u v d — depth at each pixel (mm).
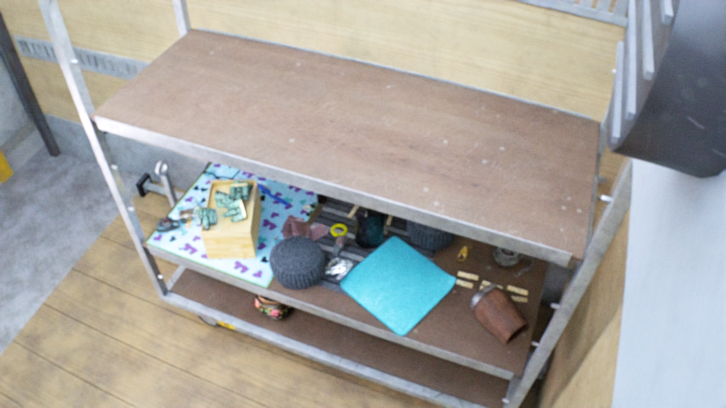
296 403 2160
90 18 2310
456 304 1849
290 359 2302
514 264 1948
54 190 2988
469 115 1579
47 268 2584
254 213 1960
